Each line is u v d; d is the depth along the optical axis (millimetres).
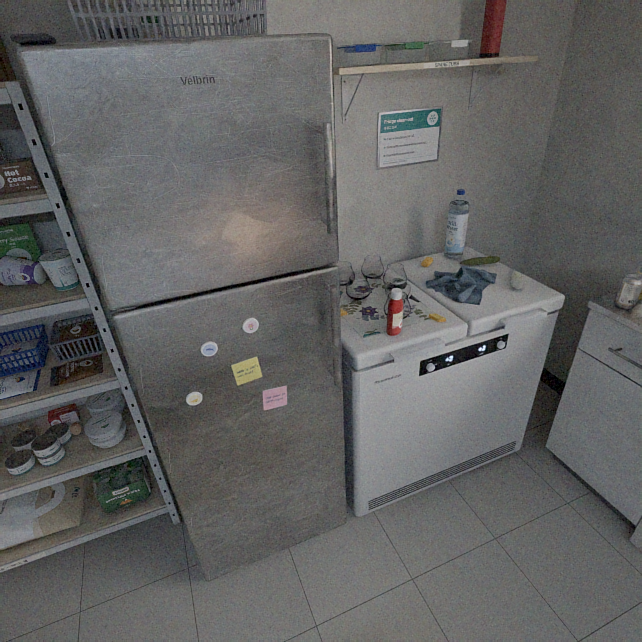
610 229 1973
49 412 1730
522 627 1494
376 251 2085
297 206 1058
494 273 1847
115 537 1856
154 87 831
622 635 1459
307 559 1733
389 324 1453
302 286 1173
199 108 877
